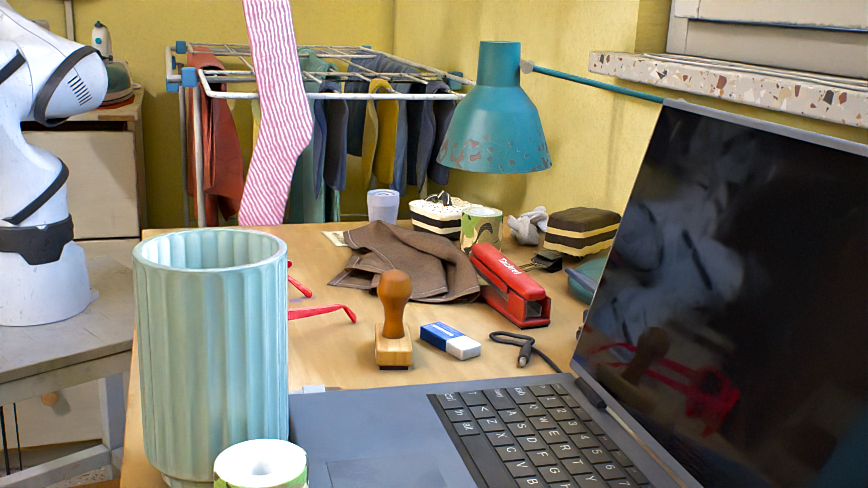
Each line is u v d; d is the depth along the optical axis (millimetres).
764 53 921
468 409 606
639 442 602
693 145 581
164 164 2173
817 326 443
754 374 478
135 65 2086
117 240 1743
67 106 1177
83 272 1263
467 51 1699
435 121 1310
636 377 584
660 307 575
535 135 862
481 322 812
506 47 849
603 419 600
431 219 1061
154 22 2071
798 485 431
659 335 569
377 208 1076
